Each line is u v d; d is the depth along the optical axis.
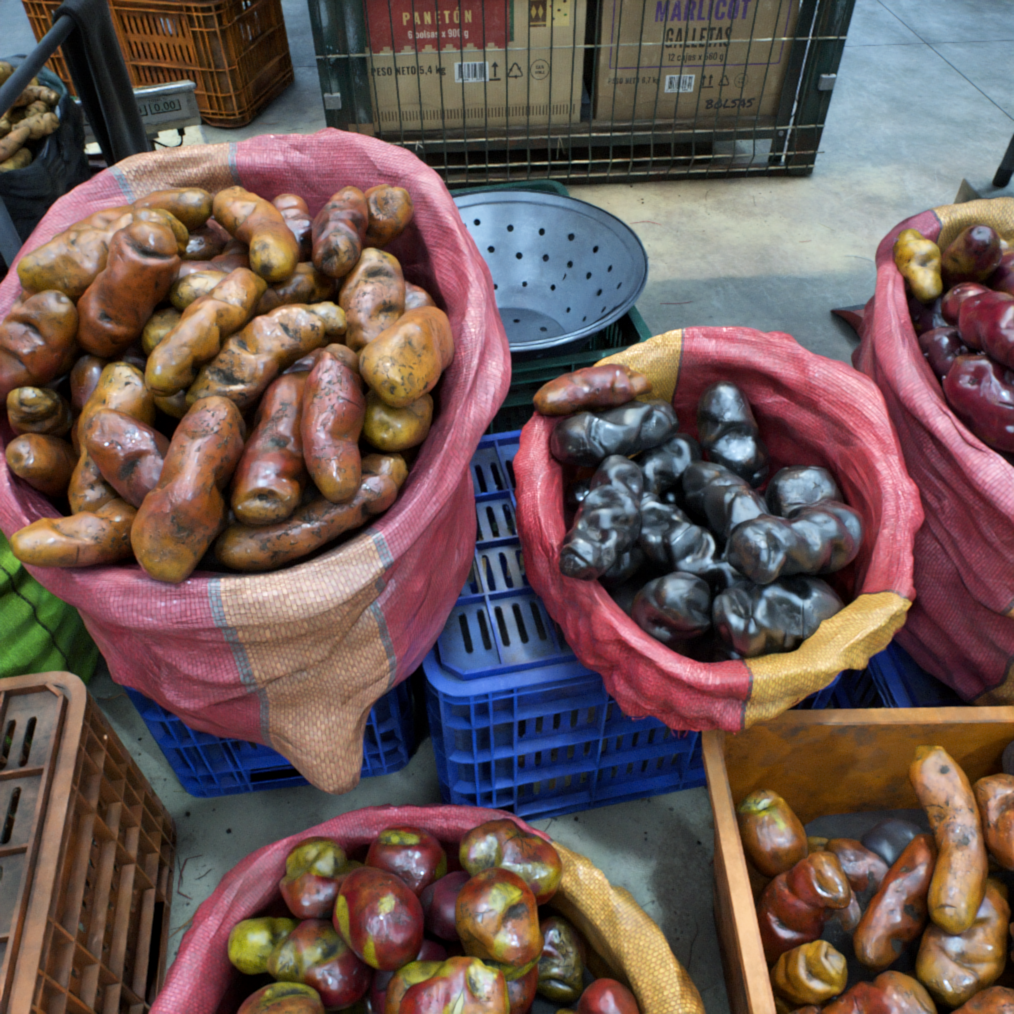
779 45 2.041
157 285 0.635
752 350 0.866
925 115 2.458
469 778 0.976
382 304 0.673
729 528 0.780
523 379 1.173
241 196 0.704
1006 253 0.881
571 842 1.040
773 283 1.872
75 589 0.582
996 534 0.787
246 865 0.832
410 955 0.716
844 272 1.899
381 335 0.595
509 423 1.543
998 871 0.688
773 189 2.166
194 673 0.614
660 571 0.891
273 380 0.611
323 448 0.565
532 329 1.364
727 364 0.873
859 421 0.809
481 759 0.924
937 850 0.676
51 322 0.617
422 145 2.138
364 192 0.790
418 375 0.591
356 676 0.690
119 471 0.589
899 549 0.737
